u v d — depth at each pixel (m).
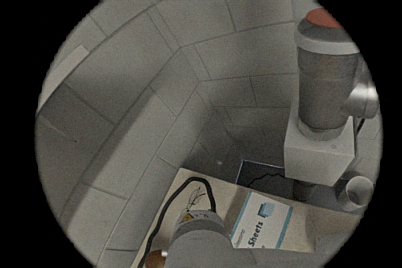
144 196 0.613
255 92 0.736
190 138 0.817
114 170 0.498
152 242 0.462
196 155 0.880
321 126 0.282
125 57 0.479
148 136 0.599
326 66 0.185
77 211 0.402
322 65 0.187
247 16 0.458
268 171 1.390
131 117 0.531
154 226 0.493
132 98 0.524
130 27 0.472
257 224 0.320
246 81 0.700
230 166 1.309
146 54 0.543
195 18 0.529
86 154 0.420
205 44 0.614
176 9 0.520
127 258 0.557
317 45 0.168
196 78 0.799
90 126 0.422
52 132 0.338
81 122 0.399
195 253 0.121
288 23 0.427
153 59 0.571
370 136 0.630
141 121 0.566
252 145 1.217
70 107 0.370
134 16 0.475
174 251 0.132
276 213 0.316
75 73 0.366
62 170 0.366
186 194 0.515
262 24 0.462
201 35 0.584
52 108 0.331
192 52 0.675
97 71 0.415
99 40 0.401
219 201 0.455
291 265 0.054
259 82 0.675
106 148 0.469
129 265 0.565
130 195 0.562
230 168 1.314
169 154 0.704
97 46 0.403
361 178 0.831
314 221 0.327
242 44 0.553
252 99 0.784
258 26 0.476
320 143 0.320
